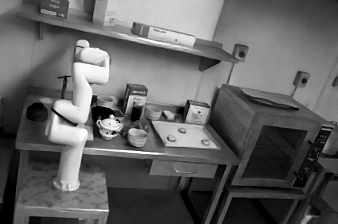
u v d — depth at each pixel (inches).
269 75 107.96
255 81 107.37
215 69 101.09
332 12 104.49
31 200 57.24
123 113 90.38
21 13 68.42
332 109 123.05
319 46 108.76
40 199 58.06
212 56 85.67
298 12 100.91
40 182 62.14
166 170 78.51
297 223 104.51
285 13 99.75
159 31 81.18
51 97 87.59
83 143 59.46
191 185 112.88
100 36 86.71
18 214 55.93
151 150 76.14
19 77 85.23
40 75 86.56
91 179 67.23
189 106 95.17
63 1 73.02
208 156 81.23
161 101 100.44
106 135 73.79
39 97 85.59
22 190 58.88
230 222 106.54
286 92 113.12
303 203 101.88
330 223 120.80
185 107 98.51
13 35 80.53
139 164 108.24
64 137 57.95
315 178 98.70
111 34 75.67
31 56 83.86
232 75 103.81
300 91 114.75
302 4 100.11
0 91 85.37
